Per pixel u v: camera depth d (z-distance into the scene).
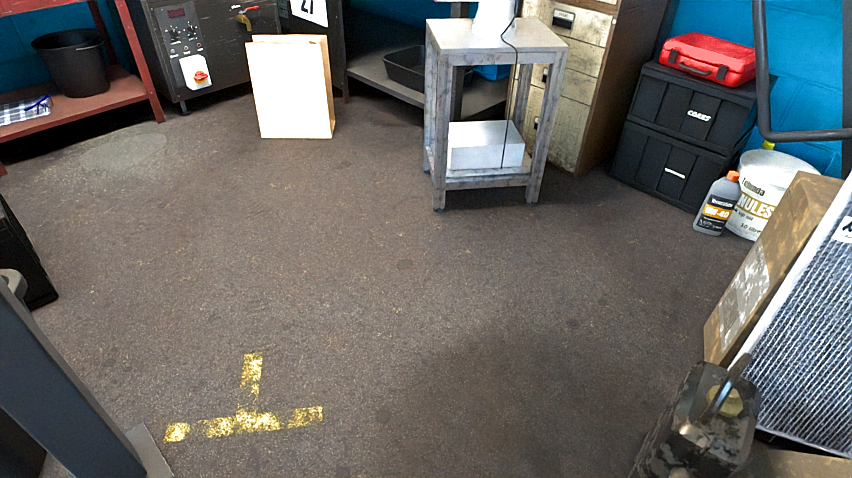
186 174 2.008
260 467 1.082
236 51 2.428
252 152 2.156
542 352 1.348
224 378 1.259
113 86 2.315
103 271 1.554
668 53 1.693
